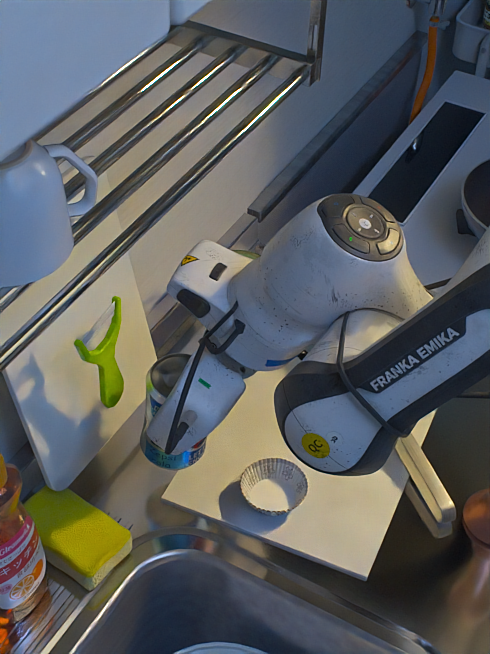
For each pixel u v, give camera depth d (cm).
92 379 106.5
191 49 85.0
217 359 91.5
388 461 114.5
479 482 113.2
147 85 80.8
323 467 77.5
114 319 97.1
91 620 100.1
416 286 81.0
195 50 85.3
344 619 100.9
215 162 73.8
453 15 195.6
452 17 195.5
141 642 110.8
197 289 87.3
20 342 59.7
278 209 146.1
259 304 84.2
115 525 103.8
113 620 102.6
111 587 102.8
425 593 102.9
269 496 110.5
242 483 109.4
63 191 62.9
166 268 124.9
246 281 85.6
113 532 103.1
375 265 77.2
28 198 59.9
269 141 138.8
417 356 69.3
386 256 77.6
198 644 107.2
